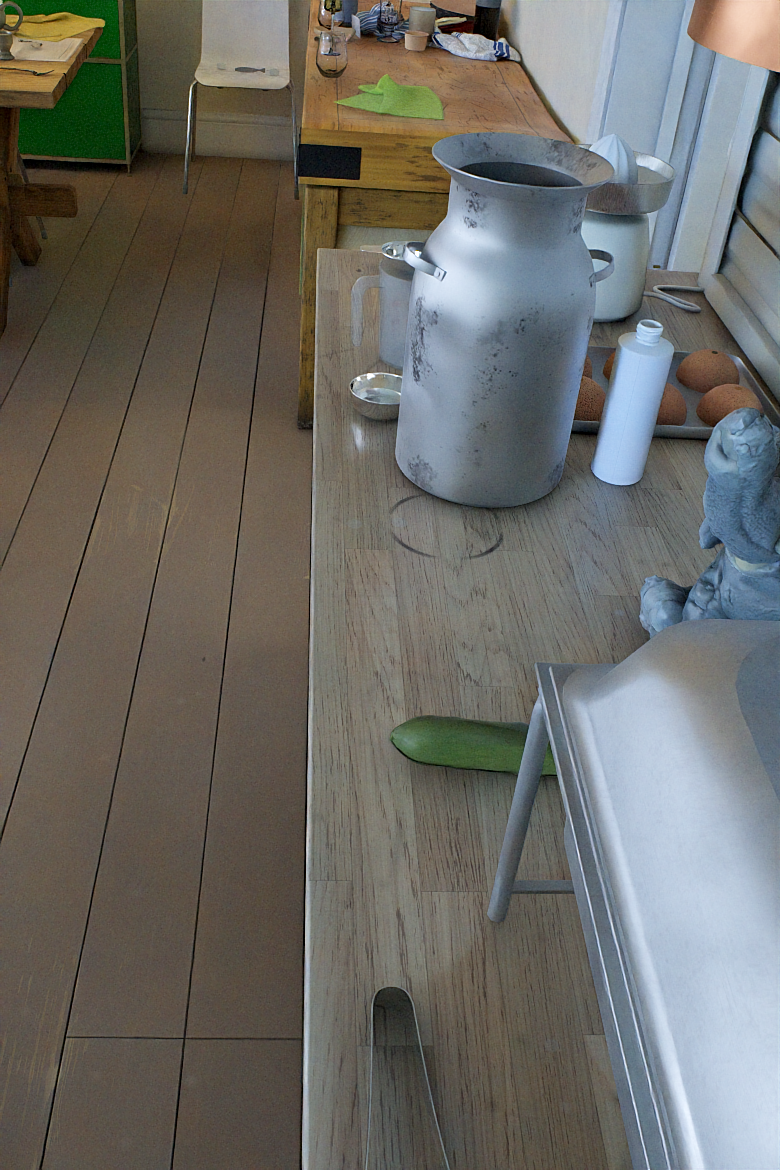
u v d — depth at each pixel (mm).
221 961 1630
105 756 1940
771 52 474
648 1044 371
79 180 4420
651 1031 373
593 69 2447
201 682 2113
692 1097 350
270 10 4350
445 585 916
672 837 403
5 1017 1527
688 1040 361
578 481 1067
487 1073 575
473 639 862
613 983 396
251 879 1755
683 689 439
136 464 2721
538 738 551
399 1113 553
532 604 904
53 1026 1523
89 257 3771
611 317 1361
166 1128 1422
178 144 4777
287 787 1917
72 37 3181
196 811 1857
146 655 2162
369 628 863
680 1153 339
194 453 2784
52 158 4437
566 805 465
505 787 740
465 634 866
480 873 680
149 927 1667
